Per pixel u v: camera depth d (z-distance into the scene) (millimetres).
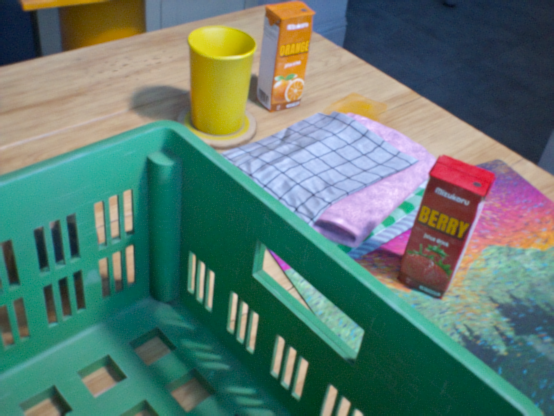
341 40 2506
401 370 354
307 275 387
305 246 377
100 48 858
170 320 518
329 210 618
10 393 454
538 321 576
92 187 427
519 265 629
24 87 768
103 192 436
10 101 743
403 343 345
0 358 454
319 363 412
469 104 2368
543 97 2473
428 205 535
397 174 669
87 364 479
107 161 423
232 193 414
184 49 883
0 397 451
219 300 481
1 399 450
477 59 2654
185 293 520
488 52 2716
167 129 441
